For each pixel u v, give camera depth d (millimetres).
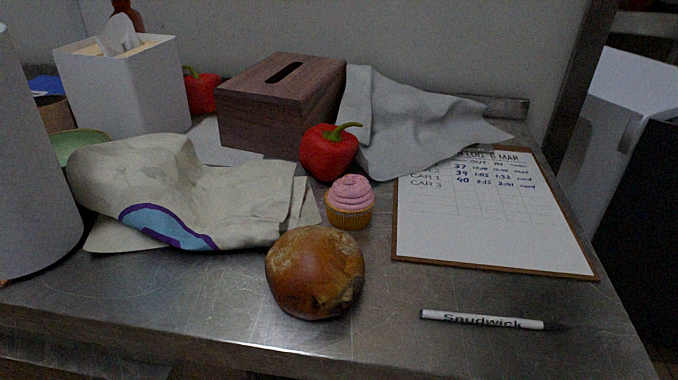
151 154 506
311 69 690
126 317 384
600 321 392
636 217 1156
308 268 370
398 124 697
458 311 400
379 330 380
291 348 362
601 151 1165
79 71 572
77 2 815
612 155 1139
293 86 620
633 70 1363
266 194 528
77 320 386
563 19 703
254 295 411
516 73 767
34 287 410
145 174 477
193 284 421
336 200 483
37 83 798
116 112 595
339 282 372
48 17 844
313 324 384
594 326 387
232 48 824
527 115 808
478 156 654
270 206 511
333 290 367
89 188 461
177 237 450
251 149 650
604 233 1228
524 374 345
